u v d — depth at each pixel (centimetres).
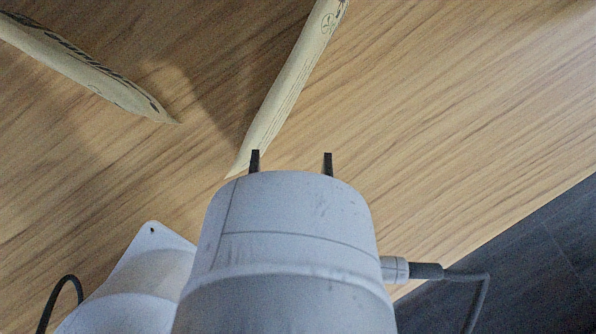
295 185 14.2
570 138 27.9
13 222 29.6
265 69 27.4
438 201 28.8
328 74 27.4
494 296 120.7
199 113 28.0
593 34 26.7
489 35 26.8
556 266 118.8
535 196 28.6
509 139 28.0
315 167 28.5
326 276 10.3
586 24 26.6
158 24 27.0
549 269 119.0
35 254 30.0
